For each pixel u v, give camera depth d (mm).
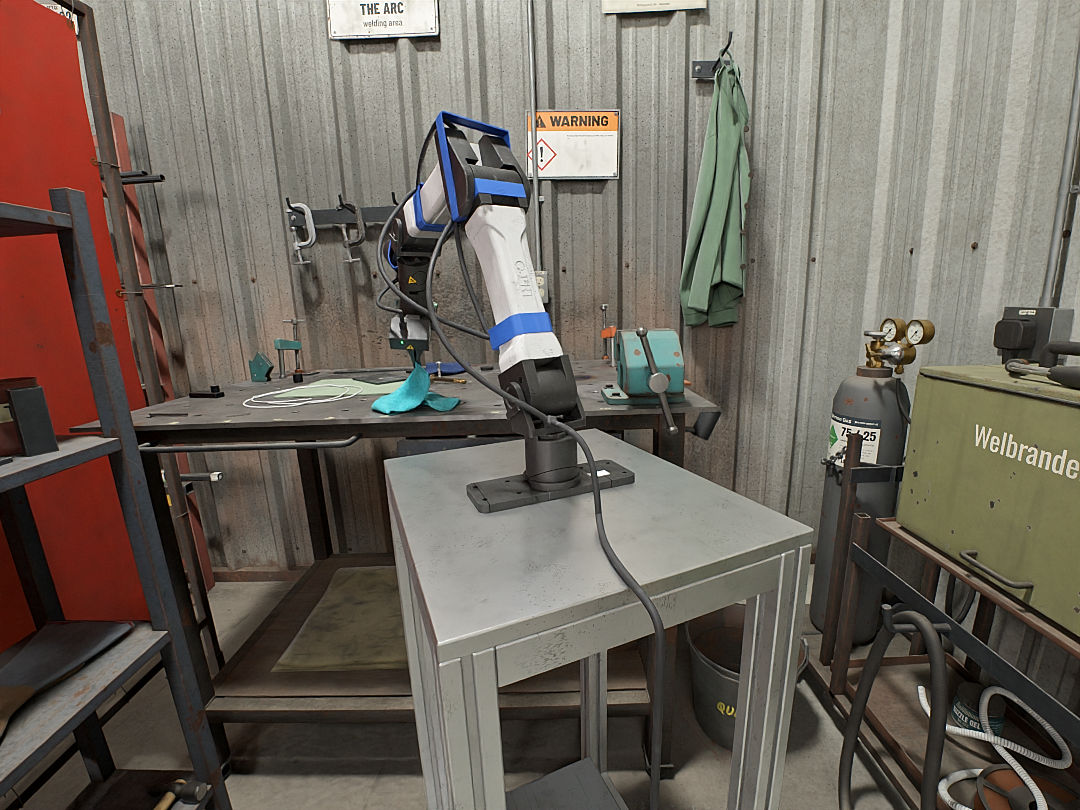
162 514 946
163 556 850
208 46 1499
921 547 902
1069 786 854
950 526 840
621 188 1618
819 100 1553
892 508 1225
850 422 1210
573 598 351
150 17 1496
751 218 1644
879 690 1116
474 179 543
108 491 1084
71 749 942
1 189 861
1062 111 970
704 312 1635
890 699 1088
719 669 1071
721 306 1596
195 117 1564
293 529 1907
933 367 891
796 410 1788
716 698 1103
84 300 720
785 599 445
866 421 1181
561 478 534
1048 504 664
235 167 1602
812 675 1344
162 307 1709
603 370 1335
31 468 625
